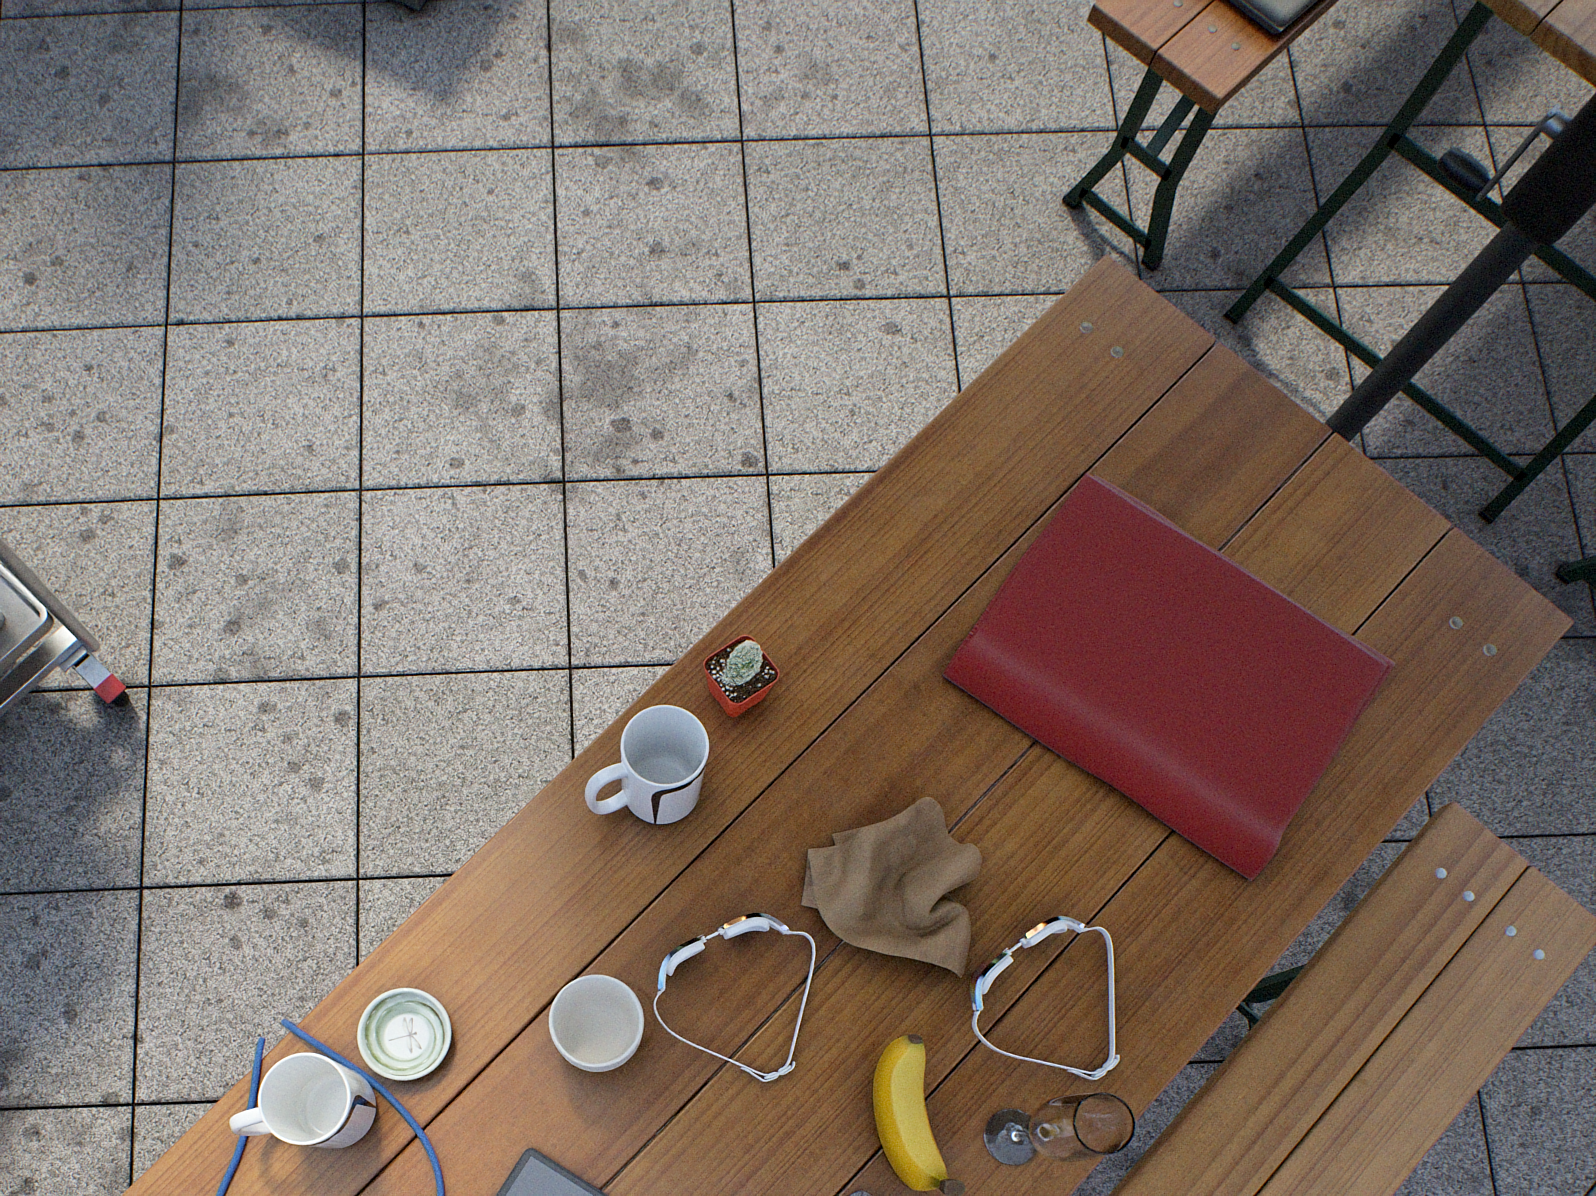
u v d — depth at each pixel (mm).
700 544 2047
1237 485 1215
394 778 1968
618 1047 1092
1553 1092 1869
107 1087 1872
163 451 2083
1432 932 1429
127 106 2220
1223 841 1125
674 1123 1094
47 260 2158
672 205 2178
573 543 2047
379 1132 1092
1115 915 1130
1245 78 1666
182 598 2029
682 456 2079
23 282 2149
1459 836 1452
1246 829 1123
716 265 2153
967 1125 1093
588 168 2193
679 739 1102
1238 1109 1390
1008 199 2179
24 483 2072
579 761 1159
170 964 1911
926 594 1192
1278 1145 1382
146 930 1921
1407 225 2169
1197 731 1159
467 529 2053
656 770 1148
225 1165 1087
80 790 1965
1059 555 1191
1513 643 1182
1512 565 2040
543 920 1129
